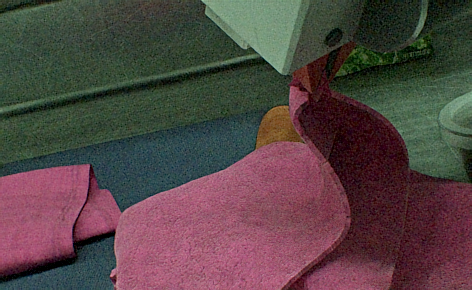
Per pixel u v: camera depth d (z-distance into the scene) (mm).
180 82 704
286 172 391
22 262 436
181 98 663
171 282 346
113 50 716
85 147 606
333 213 348
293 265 327
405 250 354
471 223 356
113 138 616
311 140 366
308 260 327
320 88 352
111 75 724
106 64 721
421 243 356
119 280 360
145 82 720
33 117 718
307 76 339
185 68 713
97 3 703
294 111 347
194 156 538
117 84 726
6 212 476
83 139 631
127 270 360
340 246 346
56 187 504
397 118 518
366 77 601
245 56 703
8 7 729
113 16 706
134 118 647
